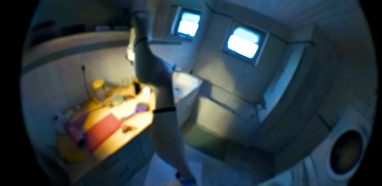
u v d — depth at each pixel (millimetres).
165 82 291
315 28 595
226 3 1633
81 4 176
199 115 1802
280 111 1144
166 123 238
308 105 943
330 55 573
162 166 466
